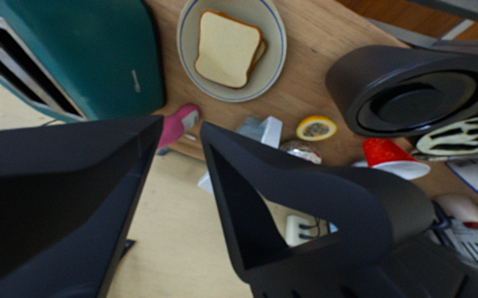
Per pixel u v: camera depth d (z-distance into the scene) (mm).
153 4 217
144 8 207
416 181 404
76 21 148
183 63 266
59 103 227
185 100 362
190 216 426
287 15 192
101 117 234
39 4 125
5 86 219
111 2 169
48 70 166
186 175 507
